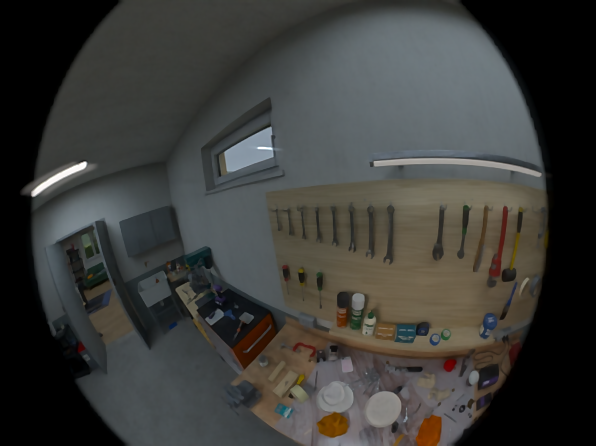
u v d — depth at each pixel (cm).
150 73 47.7
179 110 108.6
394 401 36.9
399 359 59.9
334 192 66.9
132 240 166.0
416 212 47.9
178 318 227.3
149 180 210.2
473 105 20.6
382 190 54.5
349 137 59.5
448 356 39.9
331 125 62.4
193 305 156.6
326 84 57.3
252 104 84.2
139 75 42.4
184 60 55.2
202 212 160.4
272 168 102.1
